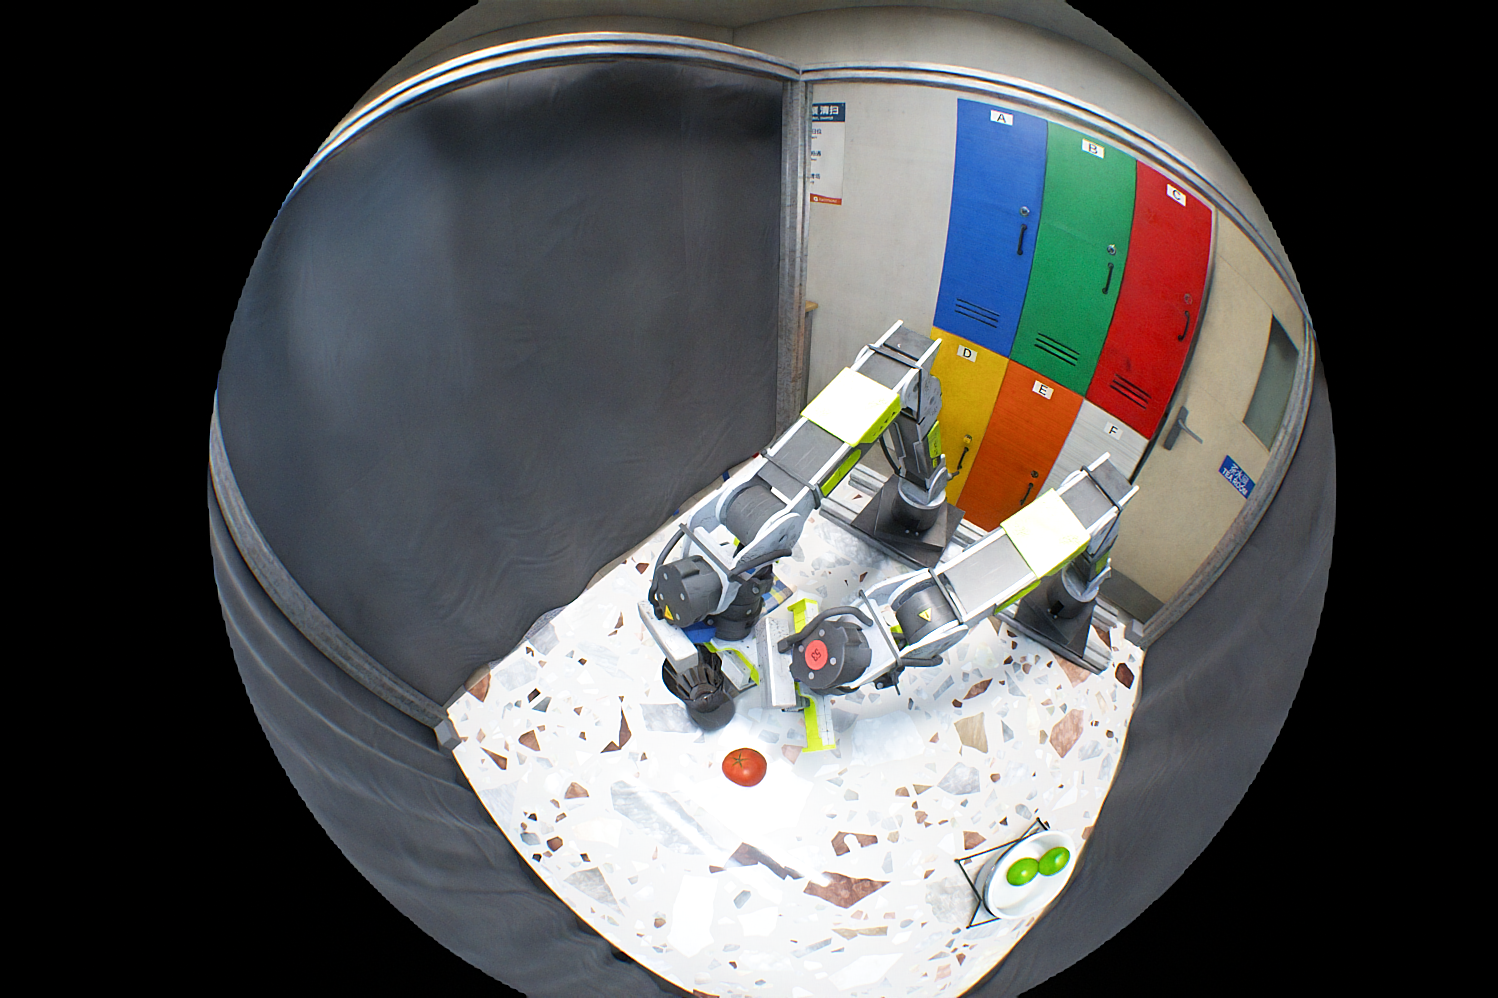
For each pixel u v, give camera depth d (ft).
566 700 1.803
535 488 1.773
